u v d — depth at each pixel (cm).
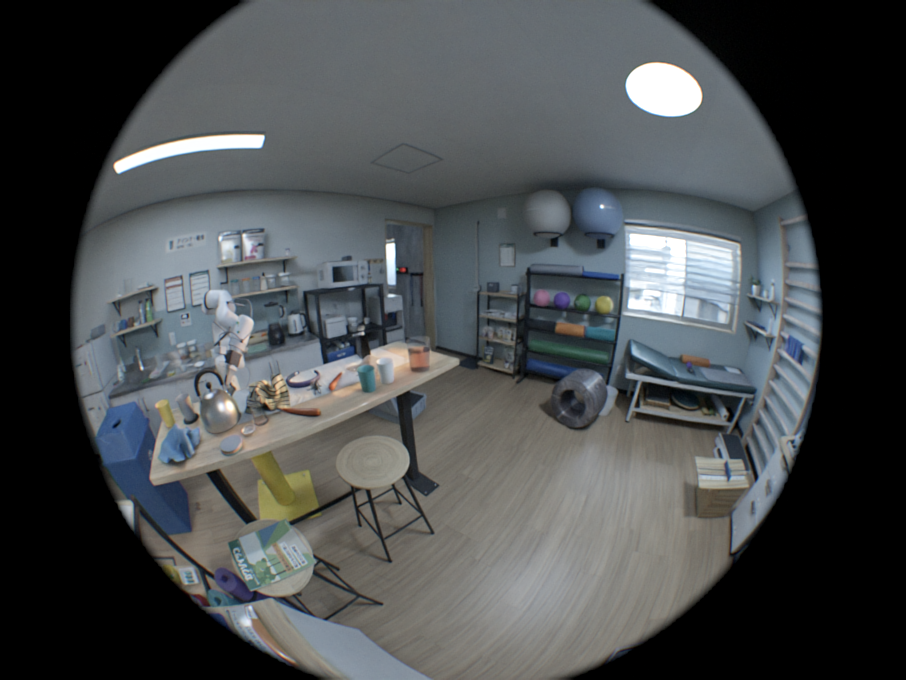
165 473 19.6
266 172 136.9
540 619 34.7
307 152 128.3
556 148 138.3
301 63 42.1
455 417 221.1
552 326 251.8
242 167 111.6
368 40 40.8
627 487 104.2
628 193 182.5
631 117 70.1
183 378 96.4
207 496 72.2
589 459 143.5
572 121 97.0
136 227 56.3
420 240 398.9
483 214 311.3
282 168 140.7
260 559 26.3
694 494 63.7
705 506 42.6
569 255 248.0
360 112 95.6
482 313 312.6
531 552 79.7
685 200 135.9
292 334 199.3
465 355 380.0
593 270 232.5
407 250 424.7
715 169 63.2
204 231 129.6
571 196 228.6
